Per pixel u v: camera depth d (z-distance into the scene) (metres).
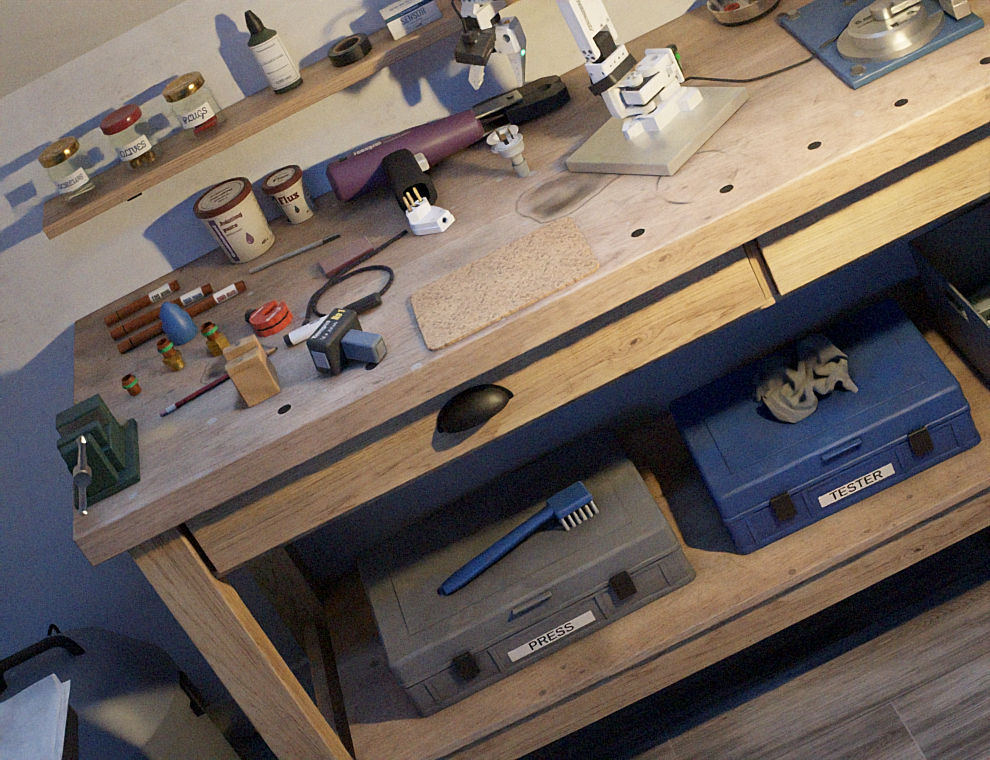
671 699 2.827
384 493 2.376
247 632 2.406
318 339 2.263
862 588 2.599
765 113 2.368
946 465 2.603
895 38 2.319
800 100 2.356
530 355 2.307
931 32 2.310
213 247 2.766
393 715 2.678
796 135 2.286
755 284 2.322
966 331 2.684
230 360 2.328
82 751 2.682
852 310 3.034
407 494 3.033
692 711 2.786
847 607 2.824
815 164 2.208
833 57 2.388
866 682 2.678
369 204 2.655
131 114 2.568
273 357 2.398
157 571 2.336
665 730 2.777
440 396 2.309
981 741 2.491
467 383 2.308
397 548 2.813
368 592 2.756
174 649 3.088
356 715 2.713
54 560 2.963
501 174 2.550
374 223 2.596
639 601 2.634
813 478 2.591
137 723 2.717
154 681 2.776
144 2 2.526
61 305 2.761
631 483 2.698
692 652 2.592
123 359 2.589
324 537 3.041
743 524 2.609
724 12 2.603
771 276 2.336
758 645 2.841
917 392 2.582
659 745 2.757
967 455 2.600
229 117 2.626
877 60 2.322
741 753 2.671
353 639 2.868
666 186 2.321
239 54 2.635
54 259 2.725
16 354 2.784
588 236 2.301
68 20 2.468
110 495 2.284
